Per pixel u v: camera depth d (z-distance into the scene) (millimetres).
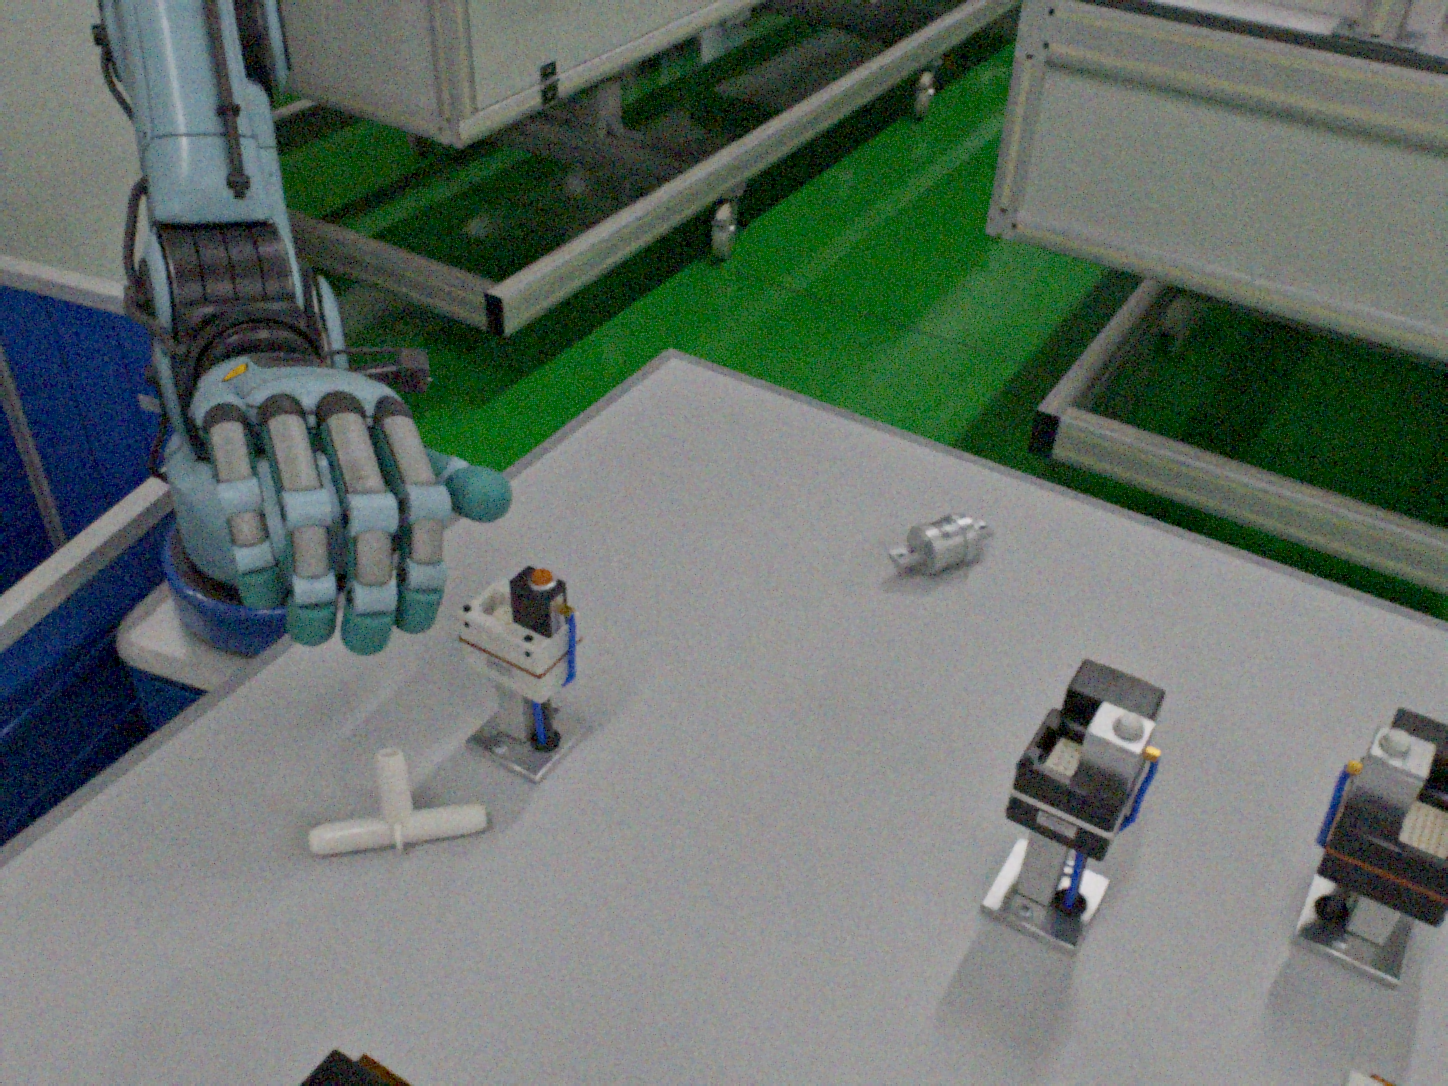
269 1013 552
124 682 1167
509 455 2388
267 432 597
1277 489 1994
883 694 708
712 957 580
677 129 3571
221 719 678
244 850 615
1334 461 2465
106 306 1420
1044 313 2861
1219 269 1715
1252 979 581
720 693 704
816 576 781
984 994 571
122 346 1451
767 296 2876
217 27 756
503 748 658
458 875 609
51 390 1536
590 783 653
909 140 3568
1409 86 1497
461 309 2430
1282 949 594
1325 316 1674
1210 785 667
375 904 595
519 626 614
